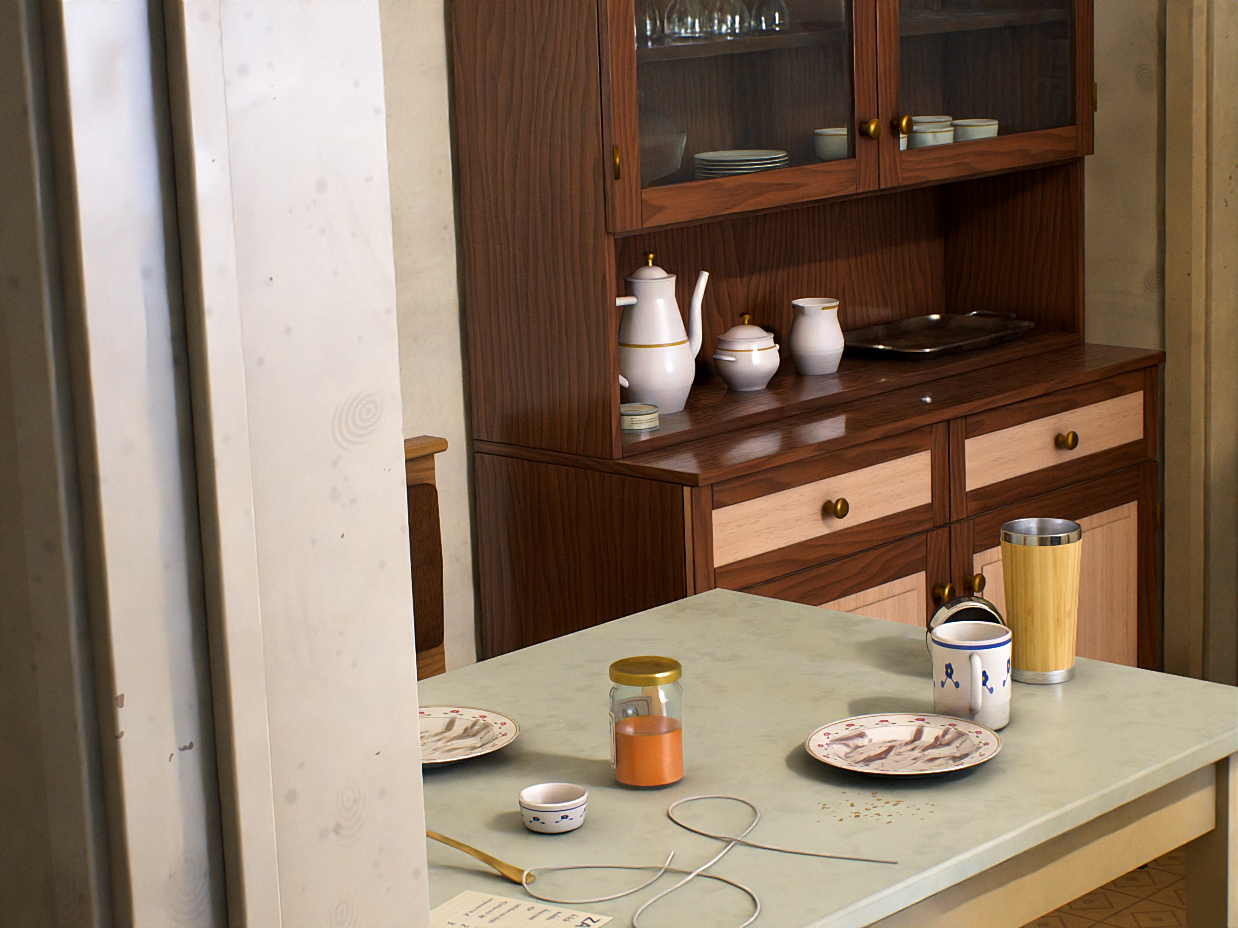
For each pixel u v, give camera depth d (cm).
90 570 100.6
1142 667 428.1
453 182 365.2
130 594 101.0
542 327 357.7
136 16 98.2
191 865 104.6
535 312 358.1
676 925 220.7
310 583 107.4
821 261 421.3
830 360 399.8
